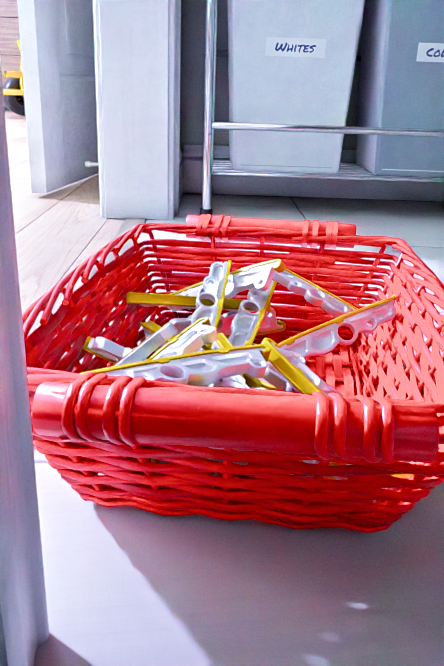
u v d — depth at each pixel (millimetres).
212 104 1119
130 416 265
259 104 1158
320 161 1202
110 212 1179
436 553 354
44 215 1192
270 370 420
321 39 1115
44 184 1353
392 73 1140
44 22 1277
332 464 335
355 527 352
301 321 611
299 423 262
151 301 542
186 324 543
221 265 571
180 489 348
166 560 342
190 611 309
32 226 1100
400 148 1193
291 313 616
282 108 1161
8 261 223
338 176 1190
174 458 329
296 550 352
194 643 292
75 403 268
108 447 328
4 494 200
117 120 1120
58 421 269
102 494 359
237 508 351
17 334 234
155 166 1149
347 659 286
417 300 495
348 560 346
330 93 1153
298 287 575
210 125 1130
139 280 587
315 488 326
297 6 1093
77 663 279
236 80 1140
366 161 1280
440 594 325
